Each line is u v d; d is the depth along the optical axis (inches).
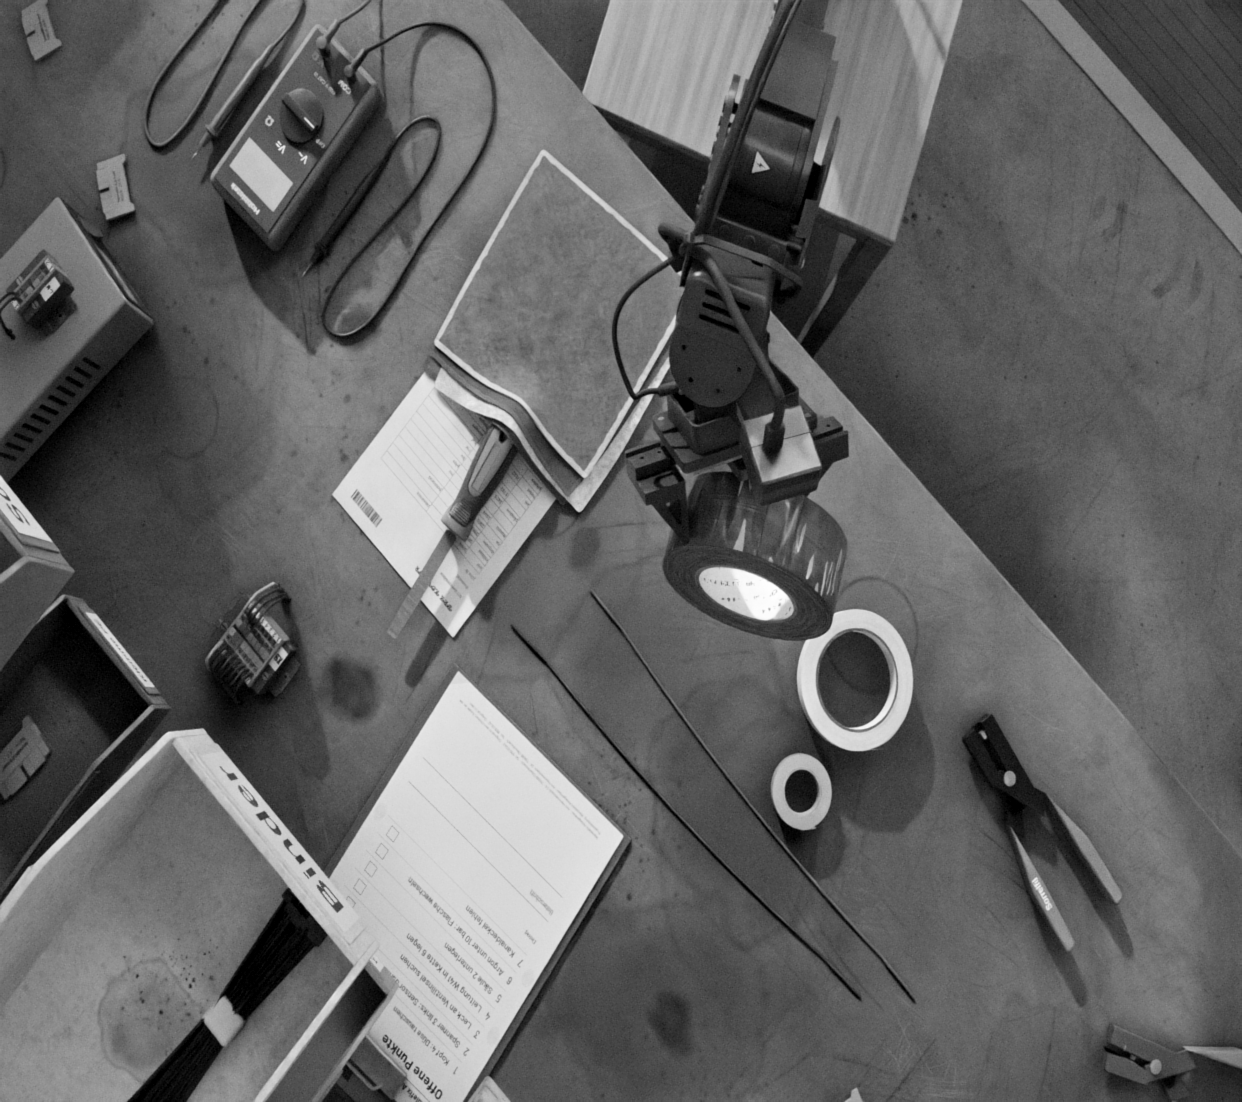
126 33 50.93
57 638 40.41
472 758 48.93
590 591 49.45
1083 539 85.25
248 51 50.89
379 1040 48.25
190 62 50.86
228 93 50.78
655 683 49.31
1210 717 84.50
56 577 29.33
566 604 49.50
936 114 87.09
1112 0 87.52
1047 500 85.41
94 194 50.51
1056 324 86.17
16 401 46.60
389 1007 48.33
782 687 49.31
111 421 49.93
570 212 50.12
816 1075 48.37
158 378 50.04
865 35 54.95
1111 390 85.89
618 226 50.22
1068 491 85.45
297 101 49.12
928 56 54.89
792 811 48.34
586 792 49.04
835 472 49.84
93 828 26.30
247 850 29.50
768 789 49.06
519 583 49.55
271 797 49.01
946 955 48.67
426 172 50.46
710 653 49.38
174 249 50.37
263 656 47.92
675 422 36.48
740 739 49.18
